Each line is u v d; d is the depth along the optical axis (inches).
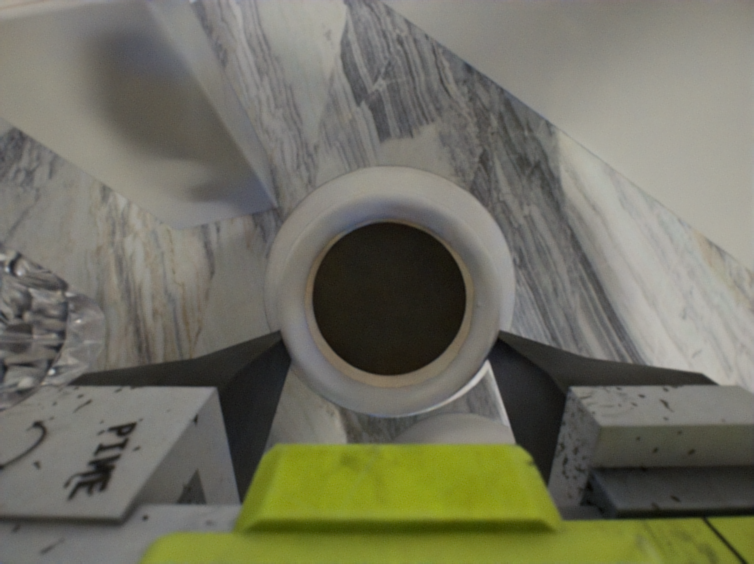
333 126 14.31
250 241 12.85
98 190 13.10
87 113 6.98
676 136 11.72
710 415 2.40
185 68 6.63
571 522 2.10
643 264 13.34
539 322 12.55
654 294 13.04
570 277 13.06
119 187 9.48
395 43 15.61
